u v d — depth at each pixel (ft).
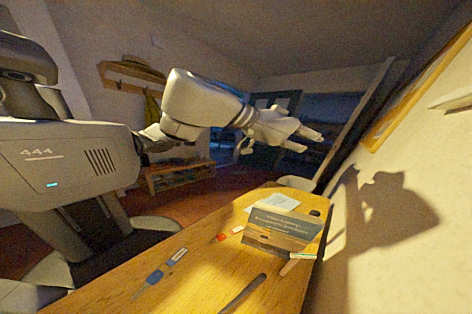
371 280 0.510
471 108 0.573
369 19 3.083
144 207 4.155
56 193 1.002
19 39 0.662
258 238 0.990
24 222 1.369
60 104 1.241
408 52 4.106
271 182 2.401
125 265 0.861
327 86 5.886
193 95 0.490
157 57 3.904
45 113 0.917
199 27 3.853
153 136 1.568
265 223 0.886
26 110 0.857
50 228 1.501
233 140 22.041
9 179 0.816
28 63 0.681
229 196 5.244
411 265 0.406
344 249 0.854
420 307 0.326
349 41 3.863
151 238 2.439
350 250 0.780
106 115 3.706
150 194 4.758
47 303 1.002
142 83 3.938
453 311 0.273
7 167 0.791
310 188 5.113
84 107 3.013
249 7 3.058
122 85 3.615
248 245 1.080
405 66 4.547
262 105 7.393
